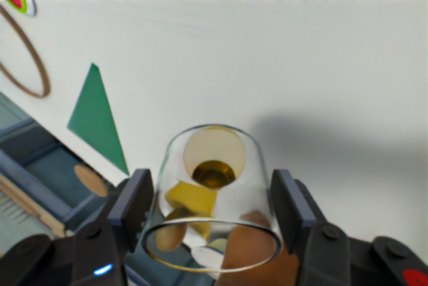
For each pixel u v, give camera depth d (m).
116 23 0.225
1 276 0.059
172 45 0.208
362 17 0.132
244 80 0.193
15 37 0.335
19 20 0.304
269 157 0.231
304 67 0.163
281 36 0.159
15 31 0.309
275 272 0.203
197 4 0.174
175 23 0.193
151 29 0.209
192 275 2.372
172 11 0.188
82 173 1.498
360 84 0.153
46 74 0.356
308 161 0.211
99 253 0.065
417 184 0.174
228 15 0.168
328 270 0.061
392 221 0.205
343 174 0.201
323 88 0.166
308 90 0.172
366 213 0.214
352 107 0.164
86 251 0.065
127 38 0.229
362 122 0.167
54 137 2.417
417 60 0.131
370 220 0.216
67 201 2.203
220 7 0.167
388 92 0.147
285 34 0.157
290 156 0.217
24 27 0.308
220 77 0.203
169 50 0.213
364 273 0.067
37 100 0.433
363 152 0.180
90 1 0.224
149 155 0.349
